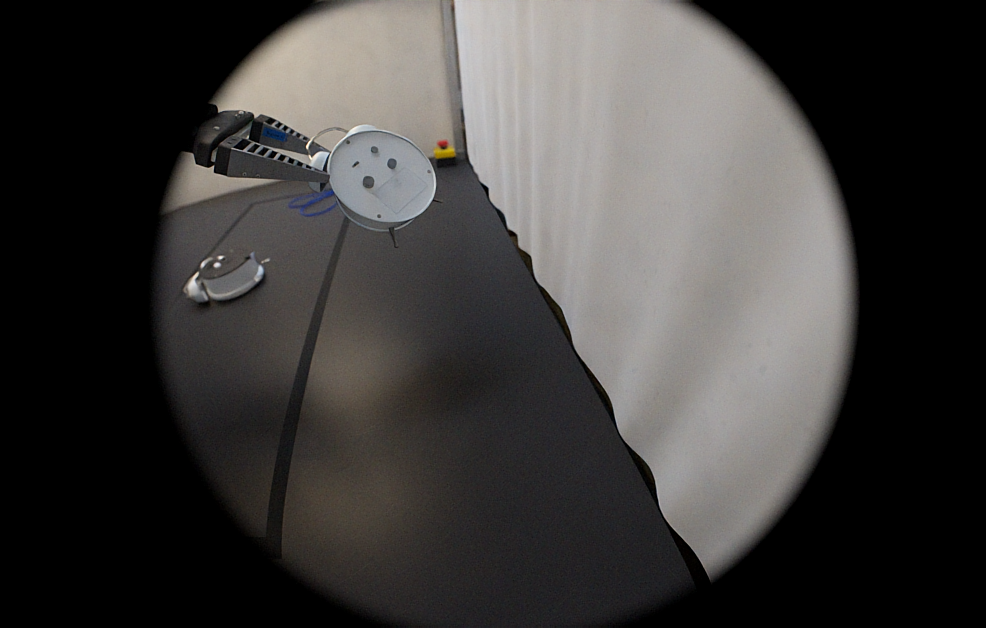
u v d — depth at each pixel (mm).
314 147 336
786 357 138
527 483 293
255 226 768
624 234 271
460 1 733
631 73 210
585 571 233
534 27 345
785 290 139
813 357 122
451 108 1038
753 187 143
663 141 202
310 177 283
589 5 235
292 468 302
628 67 210
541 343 432
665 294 225
